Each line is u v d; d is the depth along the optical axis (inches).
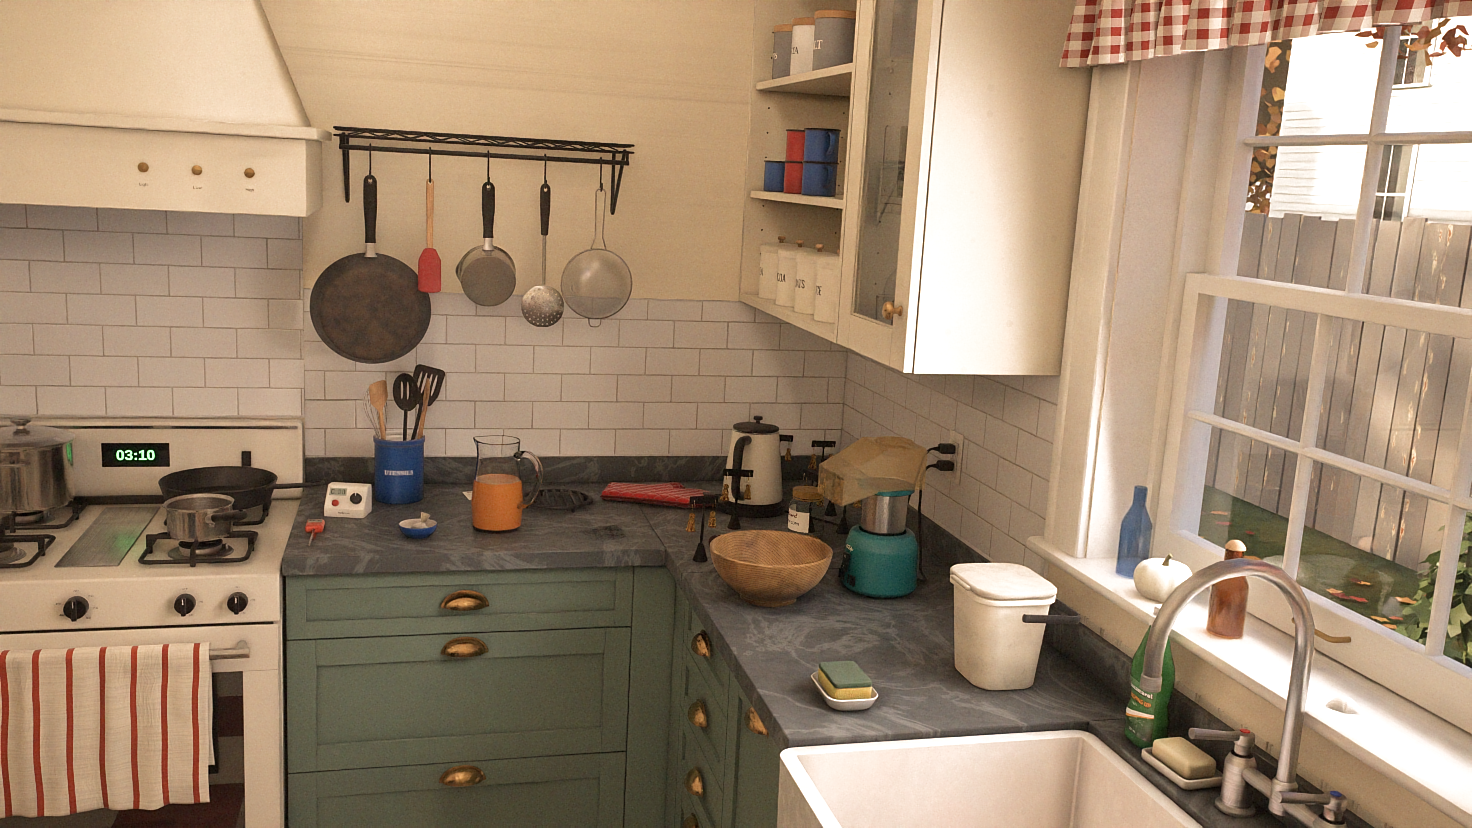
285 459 124.31
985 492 105.67
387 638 109.20
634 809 118.19
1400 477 69.10
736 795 94.36
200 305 121.94
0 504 110.12
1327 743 66.92
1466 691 64.09
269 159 102.93
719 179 132.33
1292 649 74.57
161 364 122.13
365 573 107.62
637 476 135.60
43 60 99.75
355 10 120.53
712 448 137.61
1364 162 73.74
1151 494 89.95
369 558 106.07
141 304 120.65
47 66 99.73
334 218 123.71
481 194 126.68
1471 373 64.26
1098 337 87.72
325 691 109.09
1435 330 66.04
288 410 125.85
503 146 125.57
